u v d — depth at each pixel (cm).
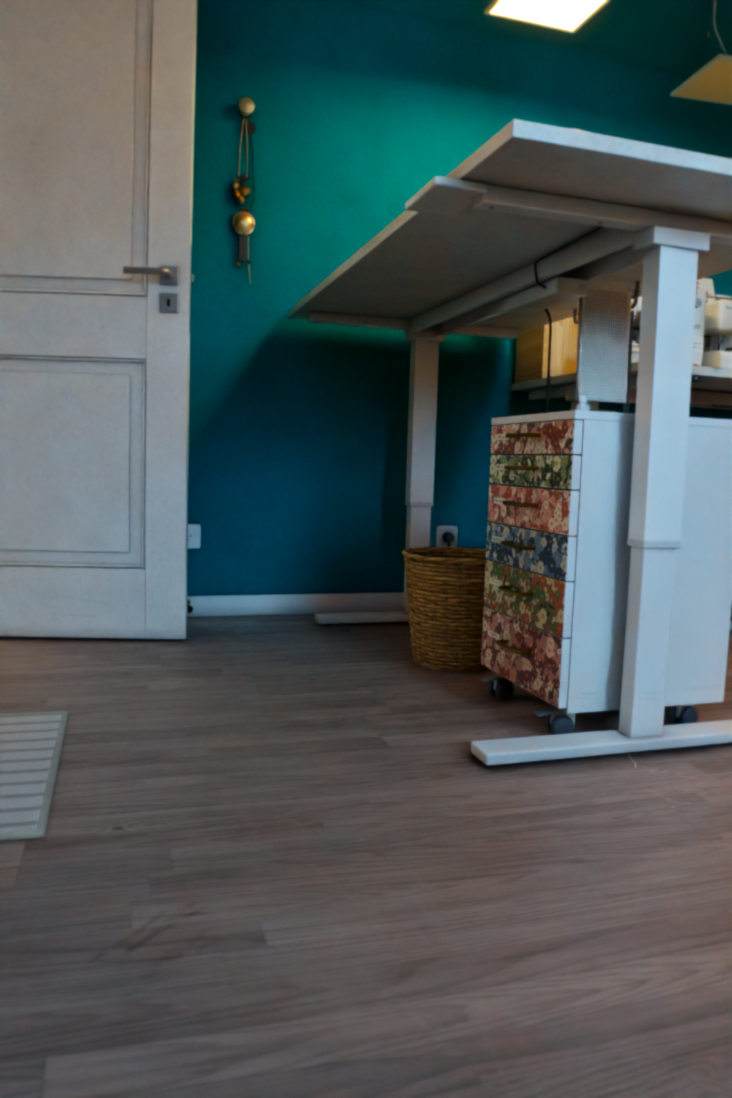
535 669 165.1
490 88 283.4
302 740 155.7
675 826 121.7
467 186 131.0
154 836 113.8
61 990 79.5
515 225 155.6
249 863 107.1
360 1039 74.3
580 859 110.8
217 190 261.2
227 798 127.7
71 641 231.0
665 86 302.9
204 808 123.7
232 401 269.9
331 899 98.8
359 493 285.8
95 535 230.0
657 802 130.6
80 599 231.2
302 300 245.3
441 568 205.9
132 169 220.6
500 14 233.8
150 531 230.9
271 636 246.5
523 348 287.0
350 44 268.0
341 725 165.3
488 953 88.5
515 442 173.5
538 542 164.0
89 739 151.9
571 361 276.7
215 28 255.3
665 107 303.8
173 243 223.1
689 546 160.8
